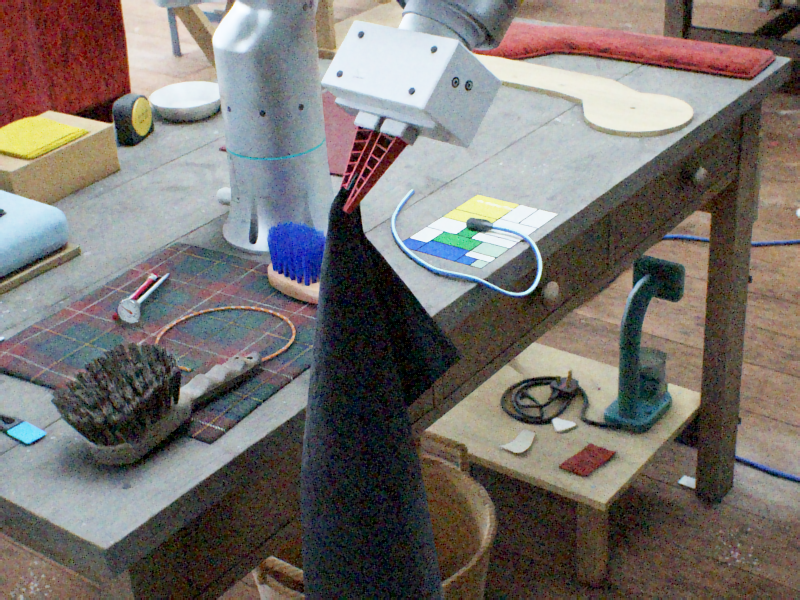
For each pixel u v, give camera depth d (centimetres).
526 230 168.3
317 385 112.3
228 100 160.6
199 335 148.8
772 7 528.6
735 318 237.3
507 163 187.8
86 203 183.8
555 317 182.2
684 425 245.5
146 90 485.8
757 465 263.6
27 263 164.1
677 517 252.2
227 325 150.4
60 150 183.2
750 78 211.7
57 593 242.9
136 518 120.5
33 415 136.7
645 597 233.2
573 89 210.1
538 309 177.7
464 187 181.3
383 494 113.5
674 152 192.0
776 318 315.6
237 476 129.3
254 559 140.5
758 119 222.8
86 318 153.7
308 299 153.4
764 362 298.7
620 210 190.2
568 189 178.8
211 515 132.9
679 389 254.3
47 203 183.4
